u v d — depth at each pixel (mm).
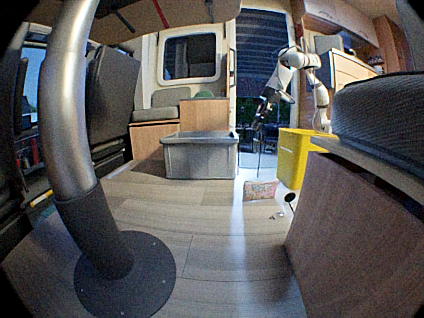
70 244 250
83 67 124
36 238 183
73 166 138
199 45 2086
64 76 95
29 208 409
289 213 488
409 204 95
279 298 204
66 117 117
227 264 304
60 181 122
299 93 1316
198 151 721
